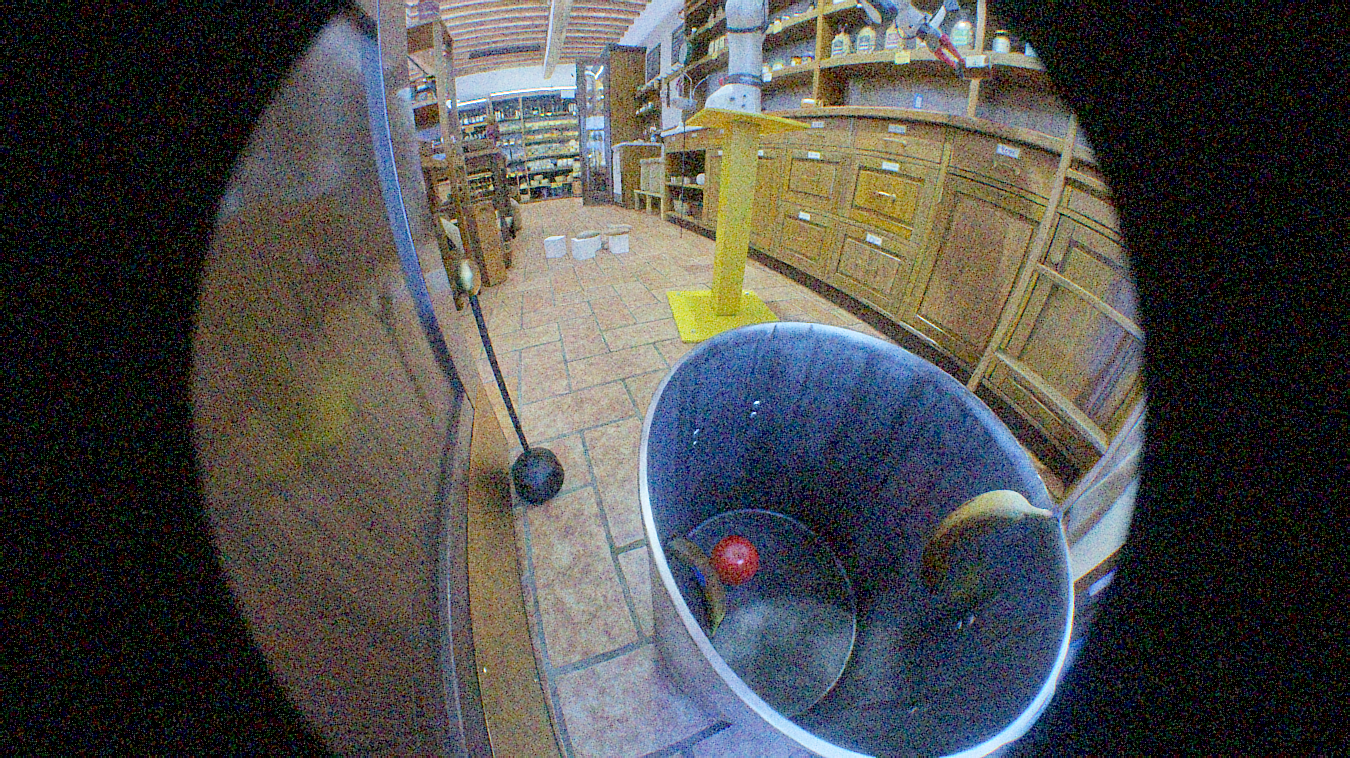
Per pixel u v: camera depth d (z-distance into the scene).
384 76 0.162
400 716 0.084
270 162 0.061
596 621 0.394
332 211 0.130
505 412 0.748
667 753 0.254
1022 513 0.130
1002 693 0.065
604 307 1.258
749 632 0.379
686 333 1.059
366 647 0.090
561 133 5.648
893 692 0.176
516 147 5.421
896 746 0.082
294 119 0.069
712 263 1.816
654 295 1.371
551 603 0.409
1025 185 0.438
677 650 0.170
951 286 0.795
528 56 3.911
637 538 0.509
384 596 0.126
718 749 0.255
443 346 0.371
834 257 1.279
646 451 0.177
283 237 0.084
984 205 0.594
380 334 0.204
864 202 1.037
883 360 0.307
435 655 0.154
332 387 0.131
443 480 0.292
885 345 0.298
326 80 0.086
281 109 0.056
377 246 0.204
